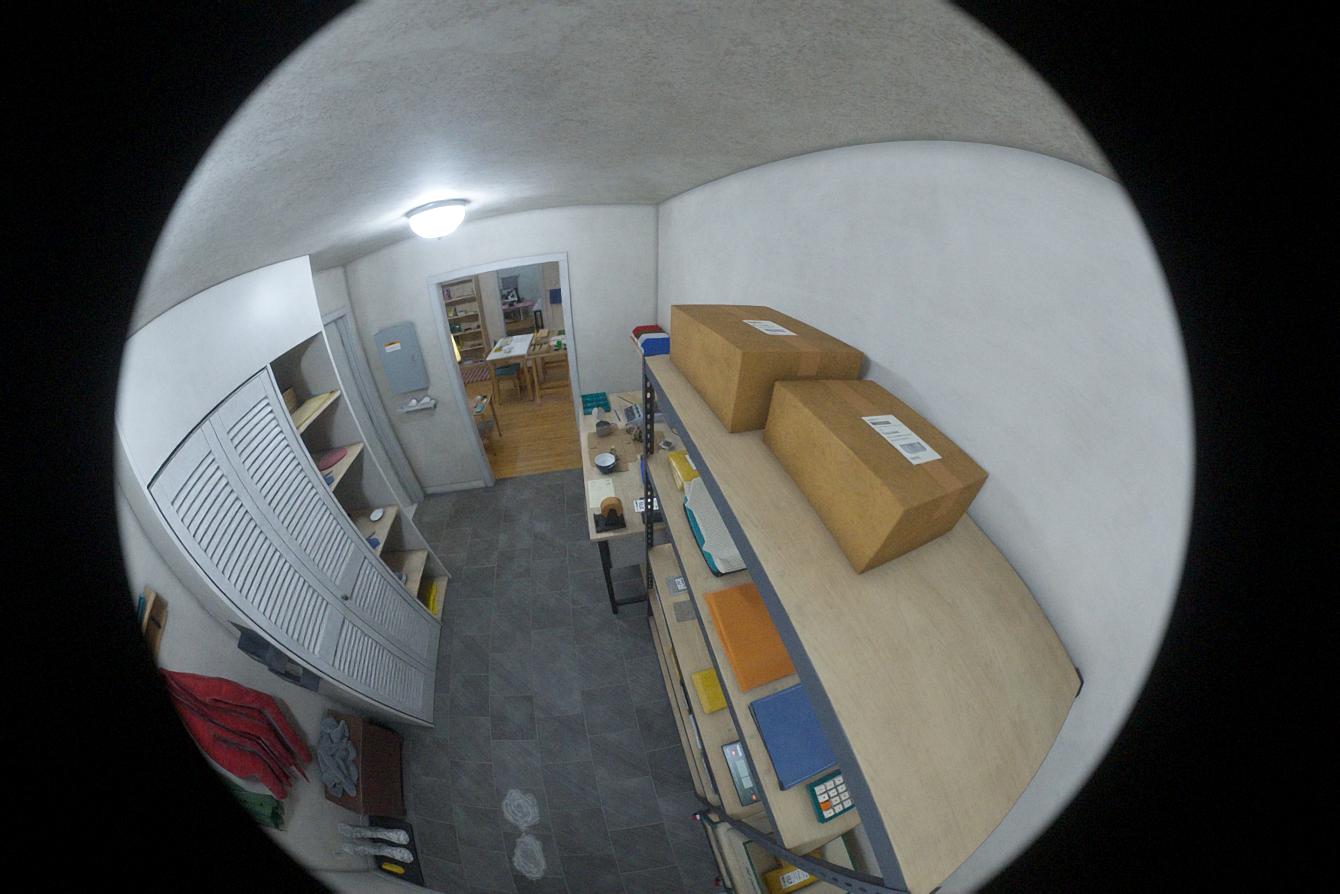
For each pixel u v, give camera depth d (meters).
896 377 0.550
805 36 0.117
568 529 2.659
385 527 1.486
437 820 0.703
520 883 0.495
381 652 1.090
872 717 0.195
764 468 0.503
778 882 0.372
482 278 5.118
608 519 1.508
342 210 0.486
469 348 5.602
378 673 0.994
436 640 1.684
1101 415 0.125
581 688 1.613
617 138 0.590
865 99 0.216
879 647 0.254
